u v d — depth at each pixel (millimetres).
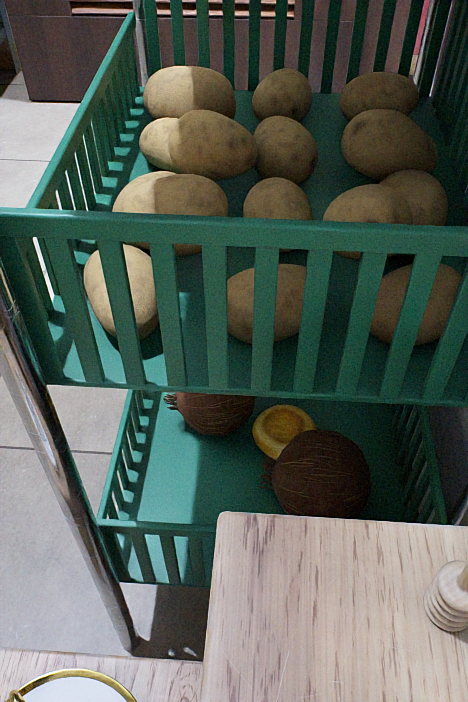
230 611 256
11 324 315
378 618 254
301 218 440
